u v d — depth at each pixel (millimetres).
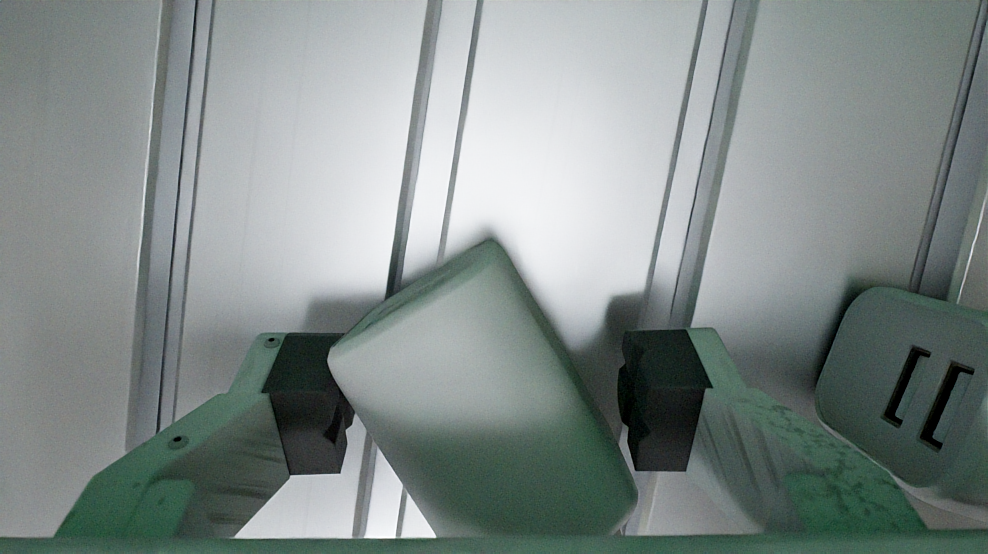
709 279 129
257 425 91
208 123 128
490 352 86
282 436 97
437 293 87
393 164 128
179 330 147
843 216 126
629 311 131
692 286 131
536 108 126
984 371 88
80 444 139
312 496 139
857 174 125
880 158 125
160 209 135
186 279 134
